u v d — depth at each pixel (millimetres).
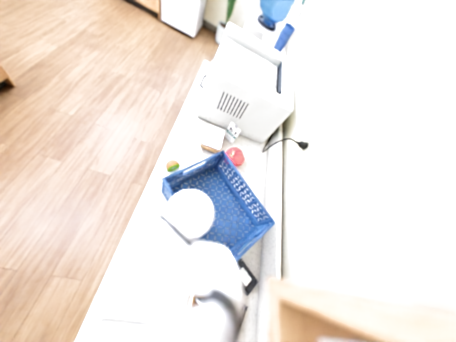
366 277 333
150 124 1709
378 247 330
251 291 564
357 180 414
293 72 992
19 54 1512
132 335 411
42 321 940
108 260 1152
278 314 172
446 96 307
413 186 310
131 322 424
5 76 1285
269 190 725
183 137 718
